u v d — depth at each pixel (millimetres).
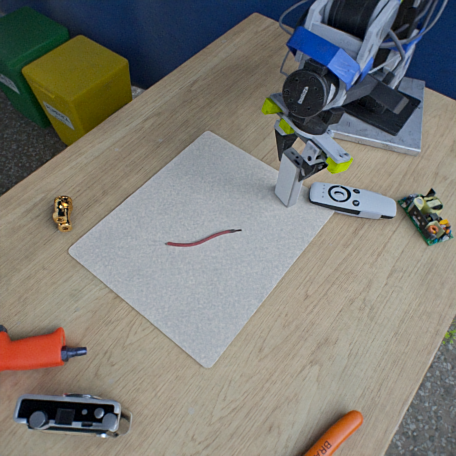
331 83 468
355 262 669
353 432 532
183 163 778
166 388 560
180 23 1424
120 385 562
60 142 1896
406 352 590
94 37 1854
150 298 627
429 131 837
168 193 738
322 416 543
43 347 554
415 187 756
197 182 753
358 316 619
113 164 780
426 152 804
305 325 610
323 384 565
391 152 803
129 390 558
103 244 679
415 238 696
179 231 694
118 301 628
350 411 527
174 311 616
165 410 545
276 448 521
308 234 693
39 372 570
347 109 830
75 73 1551
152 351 587
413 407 1286
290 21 1181
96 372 571
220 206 724
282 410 546
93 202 731
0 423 534
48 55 1612
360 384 565
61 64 1581
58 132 1830
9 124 1959
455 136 830
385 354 588
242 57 965
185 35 1449
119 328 605
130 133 825
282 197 719
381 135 803
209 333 598
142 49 1760
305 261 669
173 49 1557
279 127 617
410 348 593
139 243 680
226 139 819
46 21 1743
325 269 662
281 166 672
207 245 679
